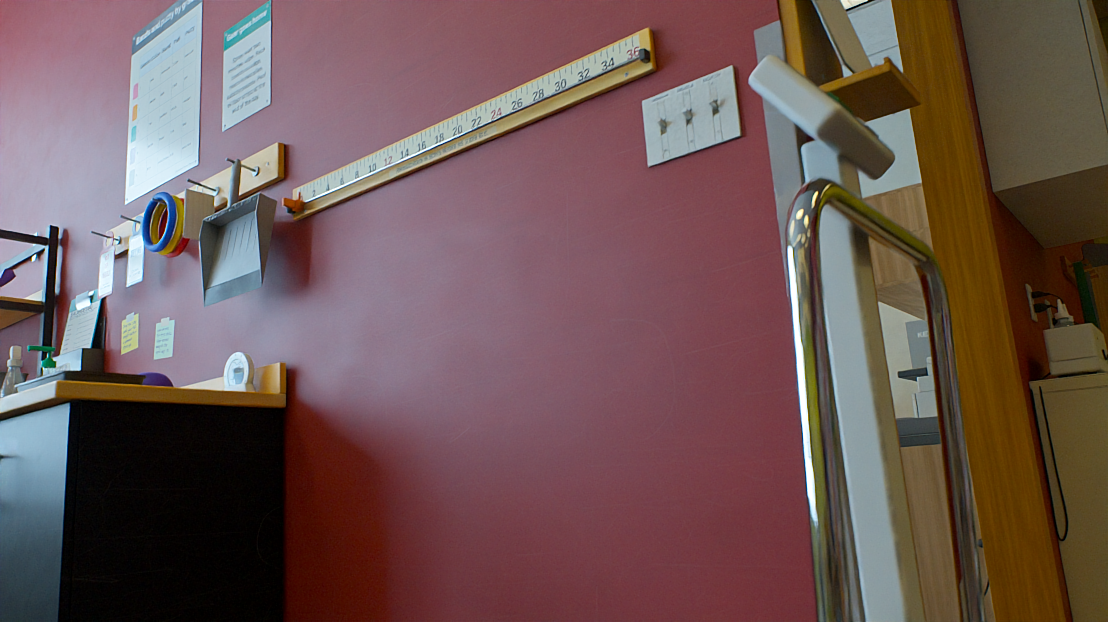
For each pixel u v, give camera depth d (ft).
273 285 6.488
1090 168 7.565
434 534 5.067
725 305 4.035
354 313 5.817
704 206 4.176
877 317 3.306
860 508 3.109
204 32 7.716
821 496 2.452
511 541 4.685
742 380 3.931
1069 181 7.881
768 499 3.780
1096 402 7.311
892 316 18.867
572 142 4.767
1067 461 7.391
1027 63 7.993
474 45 5.386
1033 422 7.512
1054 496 7.420
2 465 5.552
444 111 5.489
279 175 6.537
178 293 7.412
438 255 5.353
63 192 9.336
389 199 5.732
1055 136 7.767
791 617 3.648
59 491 4.952
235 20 7.380
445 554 4.989
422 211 5.502
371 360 5.639
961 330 7.323
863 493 3.109
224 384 6.583
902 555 3.020
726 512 3.899
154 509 5.283
